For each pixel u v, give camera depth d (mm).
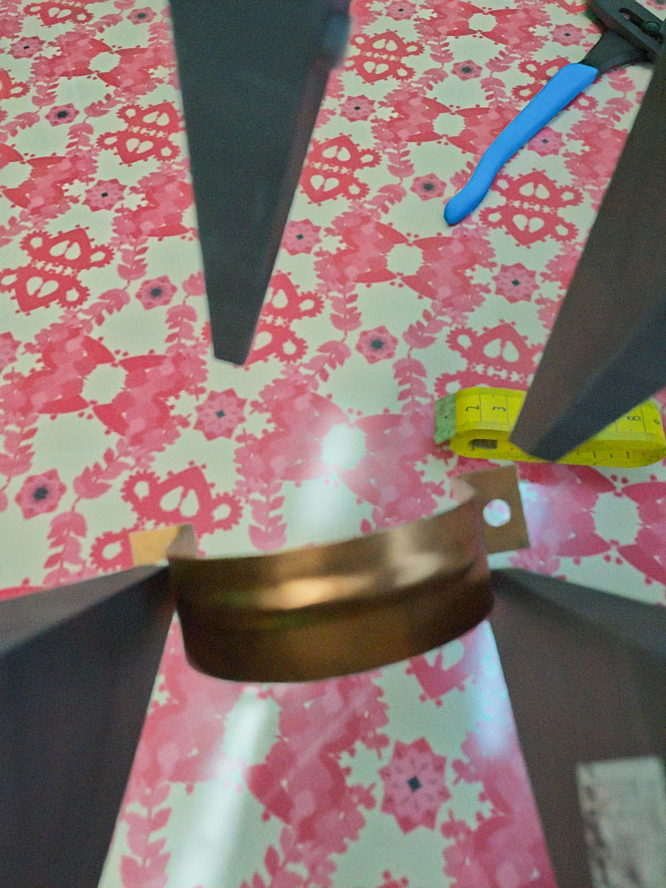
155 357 284
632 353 91
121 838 194
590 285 107
